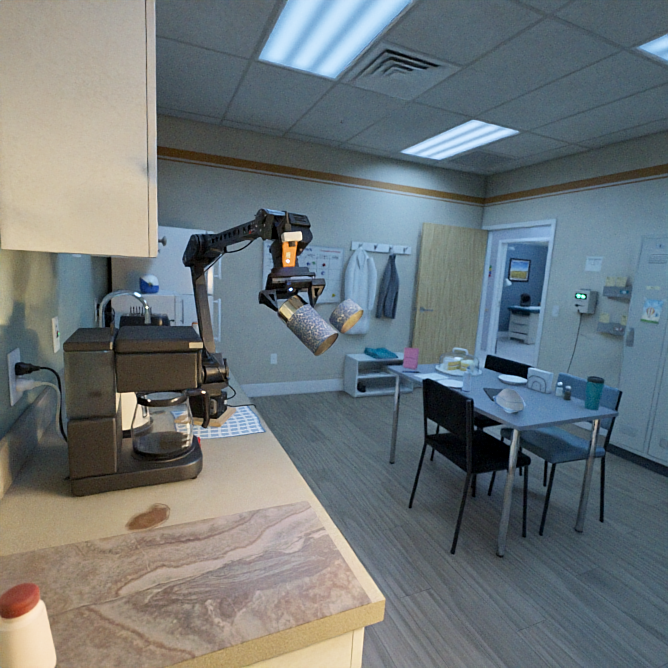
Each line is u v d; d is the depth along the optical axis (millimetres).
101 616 573
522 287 10313
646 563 2121
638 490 2884
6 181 890
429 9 2030
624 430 3374
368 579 675
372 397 4702
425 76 2737
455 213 5156
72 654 516
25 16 857
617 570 2057
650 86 2673
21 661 460
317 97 3147
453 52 2409
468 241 5135
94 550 702
